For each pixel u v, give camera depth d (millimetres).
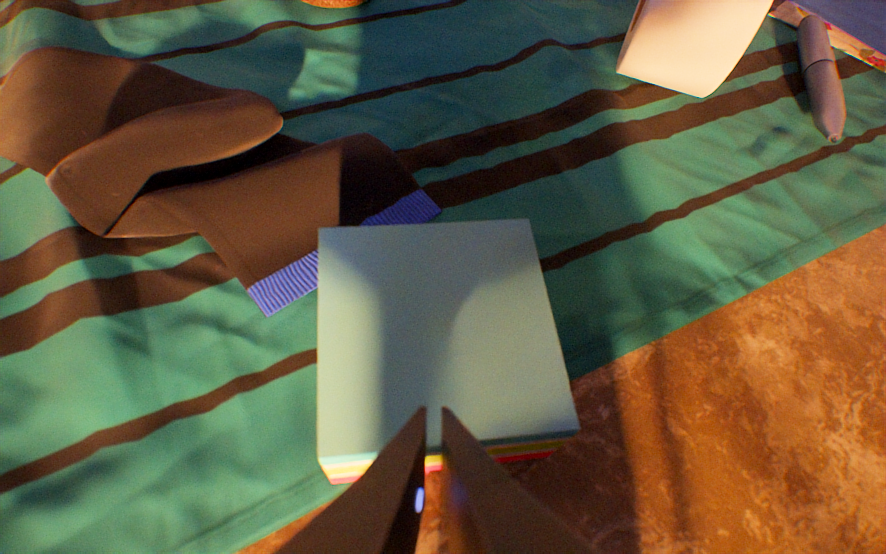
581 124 266
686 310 209
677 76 261
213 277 196
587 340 197
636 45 252
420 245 162
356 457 132
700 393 189
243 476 158
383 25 304
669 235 231
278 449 163
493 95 277
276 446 164
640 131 269
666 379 191
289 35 279
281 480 158
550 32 308
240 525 150
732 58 240
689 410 185
